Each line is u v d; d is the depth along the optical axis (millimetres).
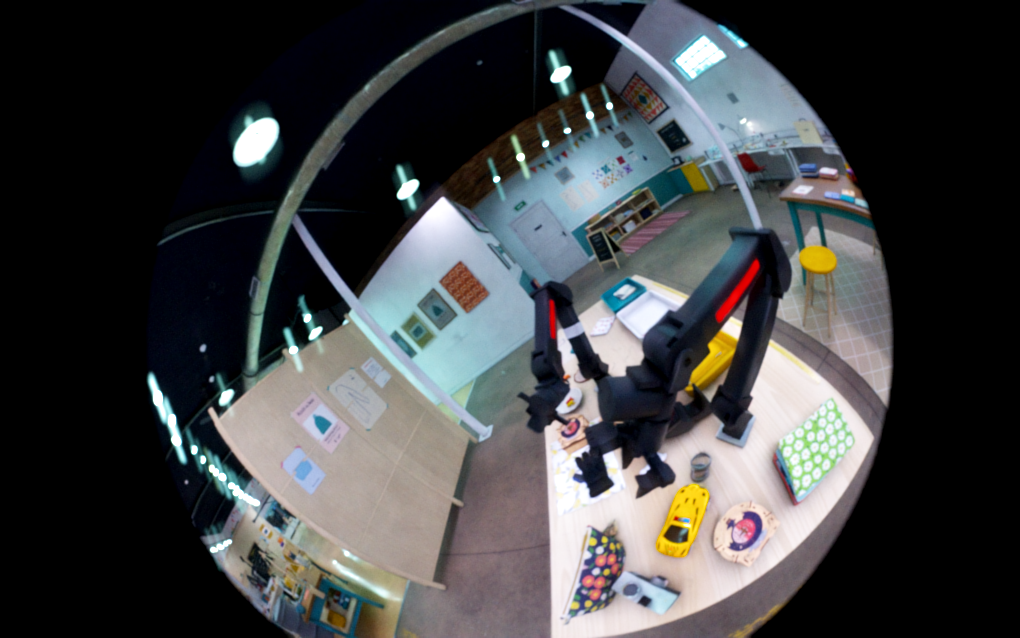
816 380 197
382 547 987
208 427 1383
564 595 288
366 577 1394
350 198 2793
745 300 1299
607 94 3533
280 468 758
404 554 1066
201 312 870
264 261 1353
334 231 3154
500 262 3730
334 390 1494
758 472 229
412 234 3548
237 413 631
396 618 769
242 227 1079
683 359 224
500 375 3881
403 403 2084
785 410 249
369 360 2006
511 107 3320
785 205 1216
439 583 1106
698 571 172
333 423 1329
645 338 279
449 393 4896
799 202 459
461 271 3782
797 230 611
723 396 312
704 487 286
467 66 1573
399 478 1531
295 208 1272
